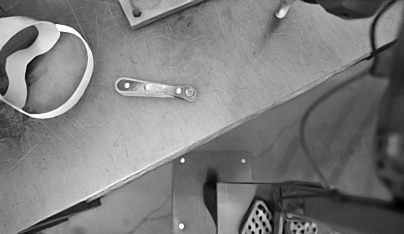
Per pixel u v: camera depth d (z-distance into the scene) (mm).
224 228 316
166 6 416
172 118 377
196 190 1213
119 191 1214
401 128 105
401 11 445
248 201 326
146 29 418
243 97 389
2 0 429
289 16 434
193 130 373
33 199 338
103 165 355
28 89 384
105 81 391
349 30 432
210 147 1284
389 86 118
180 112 380
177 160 1250
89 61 378
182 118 377
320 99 142
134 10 403
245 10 434
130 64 400
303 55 413
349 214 136
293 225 250
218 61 405
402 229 108
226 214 321
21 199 337
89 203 1061
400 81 113
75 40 410
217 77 398
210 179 1229
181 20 425
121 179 351
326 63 410
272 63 407
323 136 1317
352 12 184
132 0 418
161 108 381
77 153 359
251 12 433
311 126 1330
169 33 417
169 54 406
